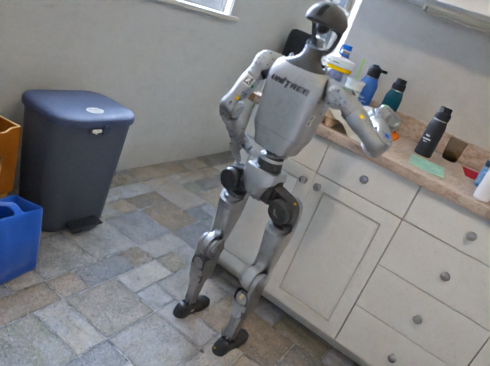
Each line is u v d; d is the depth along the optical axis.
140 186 2.719
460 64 1.992
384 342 1.741
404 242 1.628
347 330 1.818
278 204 1.450
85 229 2.129
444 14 1.839
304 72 1.307
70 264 1.870
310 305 1.898
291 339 1.925
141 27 2.375
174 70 2.766
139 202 2.539
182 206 2.673
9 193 2.181
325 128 1.686
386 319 1.719
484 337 1.538
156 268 2.046
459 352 1.592
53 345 1.484
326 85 1.312
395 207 1.623
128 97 2.556
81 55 2.154
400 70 2.134
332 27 1.260
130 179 2.757
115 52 2.315
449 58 2.012
